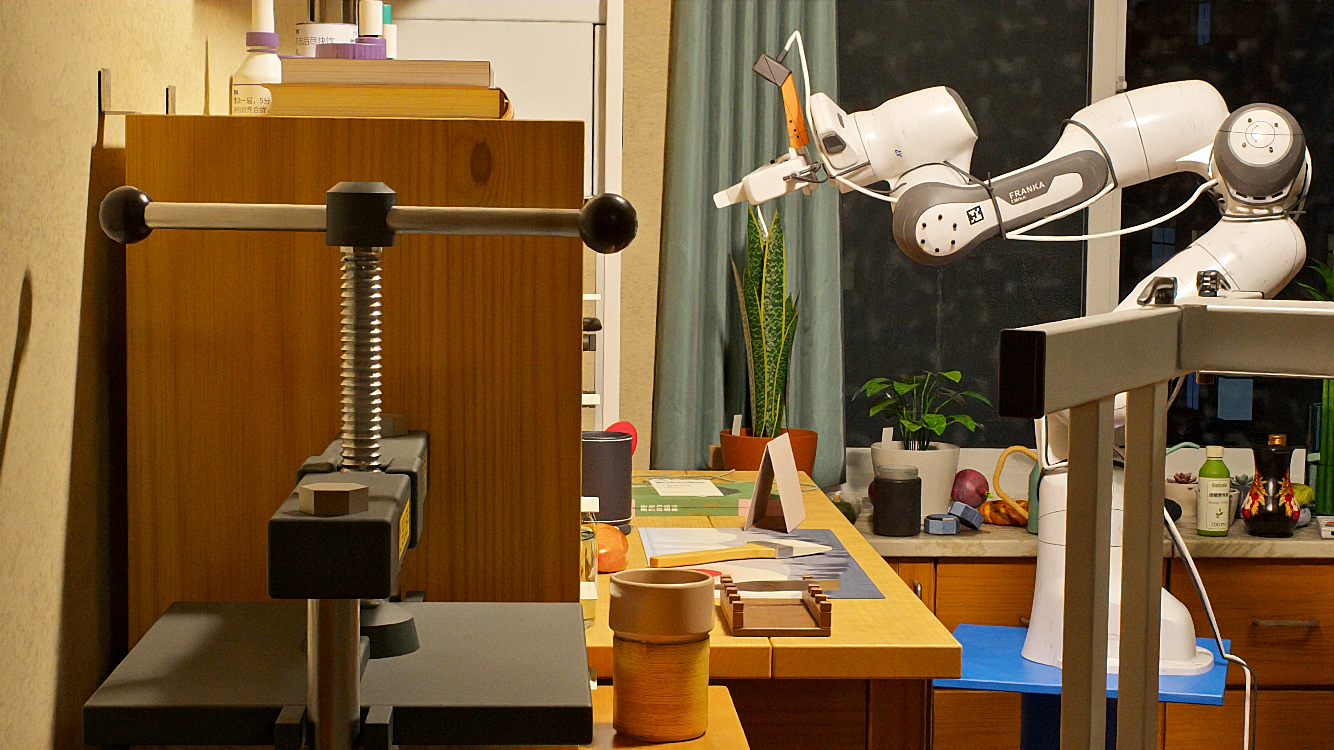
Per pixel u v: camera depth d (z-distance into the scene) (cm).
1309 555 397.7
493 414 157.9
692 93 424.0
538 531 158.8
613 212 129.1
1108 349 150.0
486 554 158.7
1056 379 139.7
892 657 200.3
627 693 177.5
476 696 123.8
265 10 205.0
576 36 319.0
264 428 157.2
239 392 156.9
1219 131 276.9
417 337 157.2
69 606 148.3
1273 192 275.1
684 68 425.6
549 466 158.4
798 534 261.3
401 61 164.3
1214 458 401.4
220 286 156.3
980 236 281.7
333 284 156.7
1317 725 402.8
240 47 230.6
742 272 429.4
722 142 426.1
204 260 156.1
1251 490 403.1
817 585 211.8
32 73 136.2
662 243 433.8
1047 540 280.1
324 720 117.3
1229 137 275.2
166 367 156.5
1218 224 280.4
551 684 127.0
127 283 155.9
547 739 122.1
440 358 157.4
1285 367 165.4
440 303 157.1
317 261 156.5
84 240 152.2
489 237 157.0
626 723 177.7
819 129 281.7
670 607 175.7
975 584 397.6
